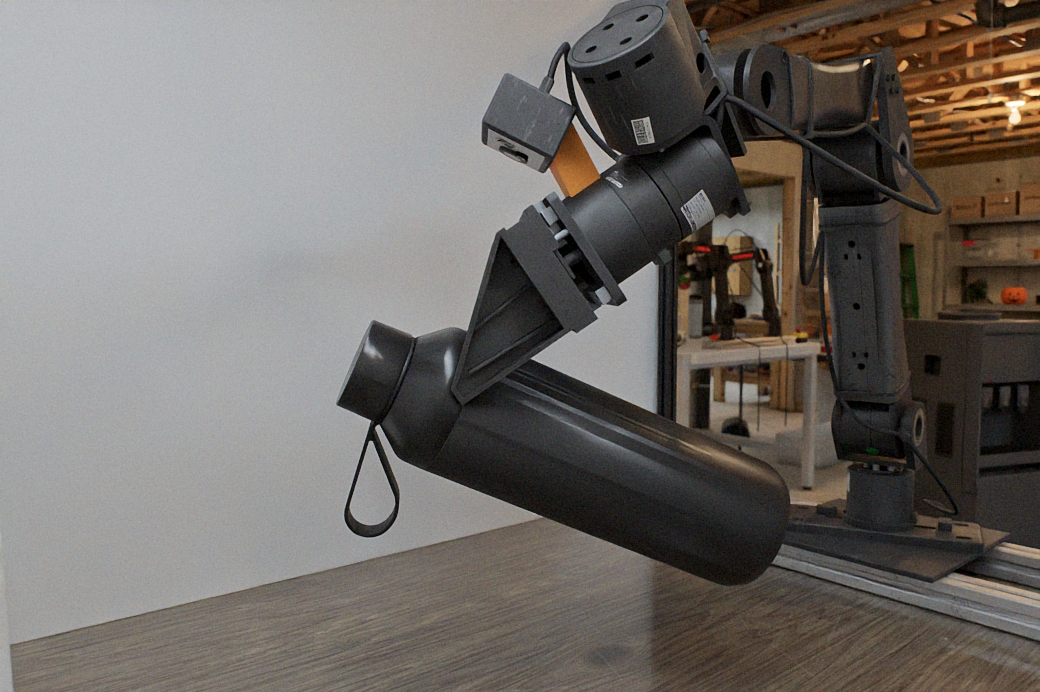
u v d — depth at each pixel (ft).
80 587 2.174
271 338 2.494
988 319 8.137
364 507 2.741
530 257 1.376
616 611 2.318
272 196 2.470
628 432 1.580
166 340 2.290
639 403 3.631
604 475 1.544
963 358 7.893
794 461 16.062
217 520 2.414
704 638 2.133
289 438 2.551
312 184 2.554
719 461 1.647
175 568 2.339
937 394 8.220
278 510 2.539
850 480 2.658
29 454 2.078
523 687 1.872
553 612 2.313
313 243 2.567
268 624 2.223
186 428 2.340
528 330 1.458
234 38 2.365
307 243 2.554
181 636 2.140
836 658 2.008
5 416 2.038
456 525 3.000
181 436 2.331
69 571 2.154
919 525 2.633
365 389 1.490
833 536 2.628
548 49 3.164
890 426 2.482
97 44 2.127
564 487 1.540
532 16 3.102
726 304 12.586
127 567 2.252
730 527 1.612
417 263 2.826
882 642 2.096
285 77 2.475
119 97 2.171
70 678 1.896
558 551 2.856
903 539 2.532
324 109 2.565
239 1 2.368
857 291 2.409
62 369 2.119
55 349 2.105
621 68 1.353
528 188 3.137
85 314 2.148
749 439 14.994
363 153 2.665
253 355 2.459
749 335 23.871
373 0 2.655
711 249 12.703
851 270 2.399
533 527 3.147
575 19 3.249
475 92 2.947
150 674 1.923
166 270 2.279
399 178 2.759
